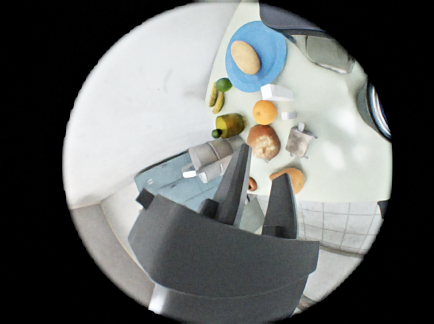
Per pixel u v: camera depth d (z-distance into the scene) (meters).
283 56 0.087
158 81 0.241
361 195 0.061
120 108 0.213
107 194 0.794
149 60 0.132
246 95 0.236
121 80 0.119
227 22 0.089
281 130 0.201
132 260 0.688
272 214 0.067
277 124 0.203
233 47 0.118
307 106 0.123
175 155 1.253
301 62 0.079
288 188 0.069
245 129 0.314
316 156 0.147
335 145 0.104
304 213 0.945
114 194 0.952
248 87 0.199
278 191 0.076
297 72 0.098
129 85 0.164
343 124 0.077
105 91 0.094
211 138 1.345
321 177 0.148
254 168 0.365
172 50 0.145
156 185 1.025
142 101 0.276
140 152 0.643
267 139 0.203
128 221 0.977
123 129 0.321
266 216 0.072
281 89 0.110
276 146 0.205
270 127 0.209
